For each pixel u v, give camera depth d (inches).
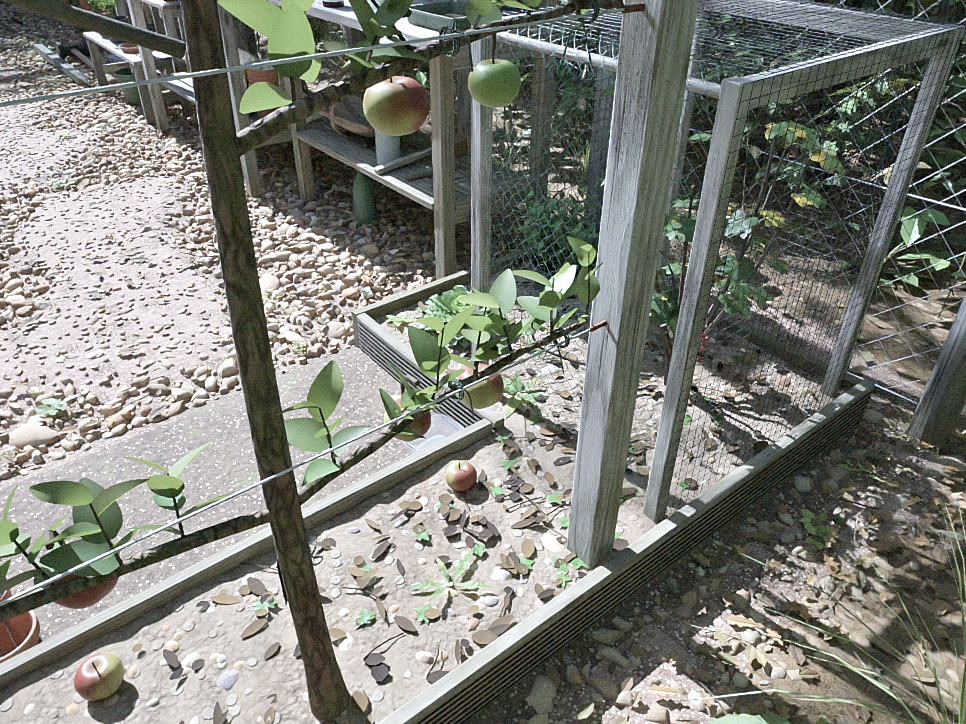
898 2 90.51
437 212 82.99
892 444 66.30
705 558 54.28
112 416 67.63
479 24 28.03
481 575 49.89
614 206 36.61
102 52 197.28
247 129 24.51
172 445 65.05
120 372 74.49
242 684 42.94
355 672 43.76
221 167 24.09
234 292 26.44
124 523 57.42
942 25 49.31
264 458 30.39
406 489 56.50
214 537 30.53
